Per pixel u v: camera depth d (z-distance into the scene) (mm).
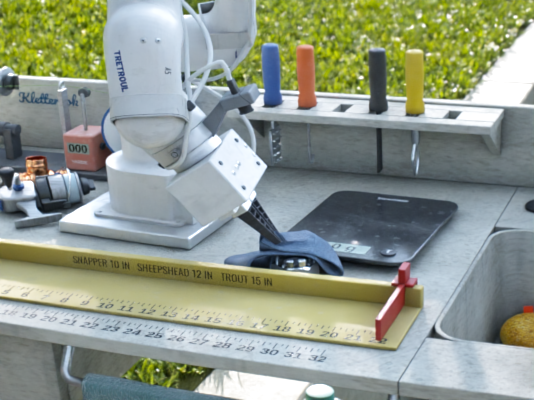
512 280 1510
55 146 1927
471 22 6776
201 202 1318
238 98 1307
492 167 1648
